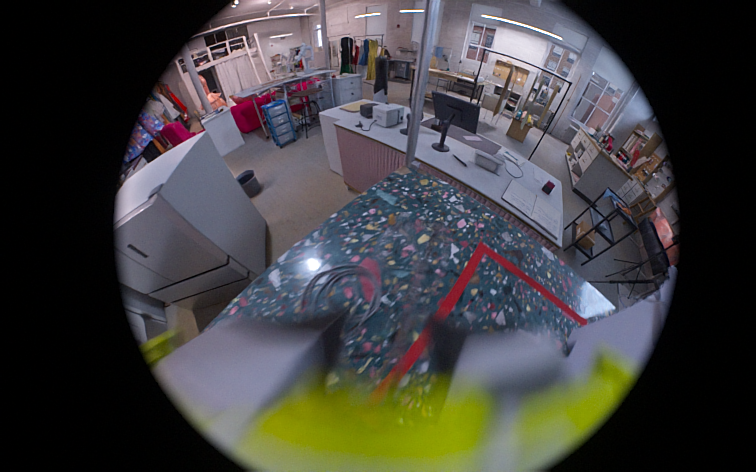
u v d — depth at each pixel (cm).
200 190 61.8
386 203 57.9
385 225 52.8
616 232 188.0
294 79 188.8
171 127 121.2
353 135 113.9
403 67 567.8
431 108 369.1
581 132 253.4
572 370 22.7
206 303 91.3
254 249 112.5
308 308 36.4
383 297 40.6
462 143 109.2
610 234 113.6
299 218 154.9
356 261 45.5
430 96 365.5
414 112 52.2
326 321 7.0
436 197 61.4
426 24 28.7
